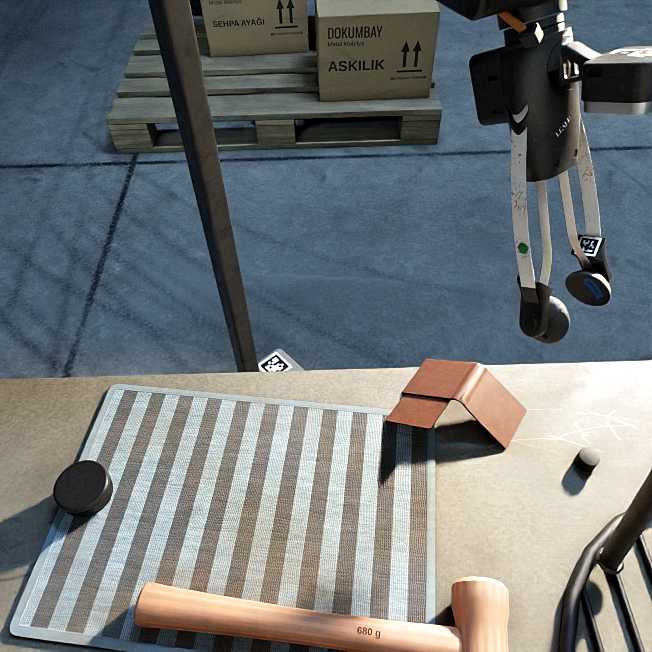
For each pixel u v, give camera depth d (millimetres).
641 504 404
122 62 2594
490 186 1976
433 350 1539
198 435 583
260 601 483
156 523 527
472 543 513
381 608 478
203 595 465
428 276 1712
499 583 454
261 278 1721
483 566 501
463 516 529
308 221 1880
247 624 448
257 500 539
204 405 606
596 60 370
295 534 518
